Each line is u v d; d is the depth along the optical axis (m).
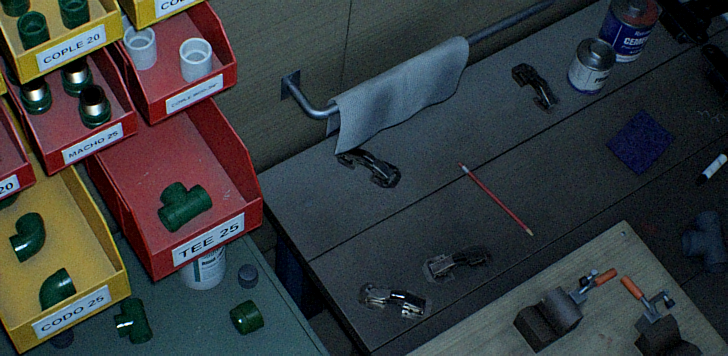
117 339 1.532
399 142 1.793
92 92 1.096
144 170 1.320
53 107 1.120
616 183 1.791
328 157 1.766
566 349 1.611
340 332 2.327
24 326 1.145
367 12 1.570
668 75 1.919
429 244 1.702
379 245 1.693
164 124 1.355
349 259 1.676
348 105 1.582
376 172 1.749
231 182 1.324
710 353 1.628
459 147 1.799
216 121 1.259
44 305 1.191
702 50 1.892
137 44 1.162
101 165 1.192
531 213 1.747
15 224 1.242
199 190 1.277
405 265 1.679
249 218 1.269
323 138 1.803
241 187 1.298
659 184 1.798
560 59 1.913
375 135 1.796
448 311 1.646
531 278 1.667
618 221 1.754
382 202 1.732
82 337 1.528
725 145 1.853
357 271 1.667
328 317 2.342
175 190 1.274
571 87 1.880
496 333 1.615
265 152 1.722
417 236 1.707
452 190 1.755
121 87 1.084
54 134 1.105
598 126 1.847
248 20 1.409
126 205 1.171
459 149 1.797
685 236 1.733
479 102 1.849
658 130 1.848
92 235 1.270
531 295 1.652
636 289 1.605
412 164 1.774
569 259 1.690
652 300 1.573
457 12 1.732
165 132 1.350
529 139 1.827
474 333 1.612
